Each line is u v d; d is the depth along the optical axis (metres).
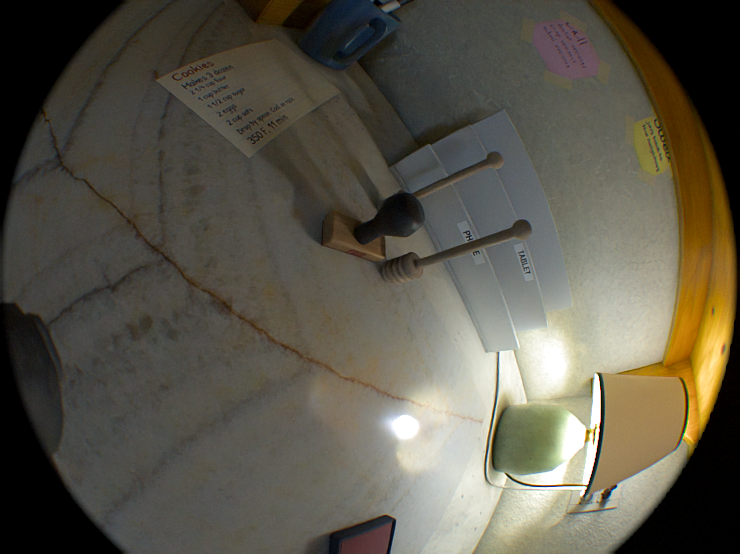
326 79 0.198
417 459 0.169
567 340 0.343
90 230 0.059
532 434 0.252
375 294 0.179
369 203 0.197
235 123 0.123
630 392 0.161
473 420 0.247
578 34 0.097
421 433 0.180
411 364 0.189
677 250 0.142
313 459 0.114
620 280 0.237
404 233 0.133
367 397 0.152
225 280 0.108
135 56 0.061
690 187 0.082
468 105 0.247
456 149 0.219
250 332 0.112
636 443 0.109
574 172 0.217
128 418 0.057
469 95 0.238
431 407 0.196
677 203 0.117
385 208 0.130
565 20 0.093
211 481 0.072
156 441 0.062
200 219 0.104
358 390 0.148
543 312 0.261
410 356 0.190
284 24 0.174
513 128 0.197
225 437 0.087
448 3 0.159
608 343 0.290
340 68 0.217
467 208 0.250
